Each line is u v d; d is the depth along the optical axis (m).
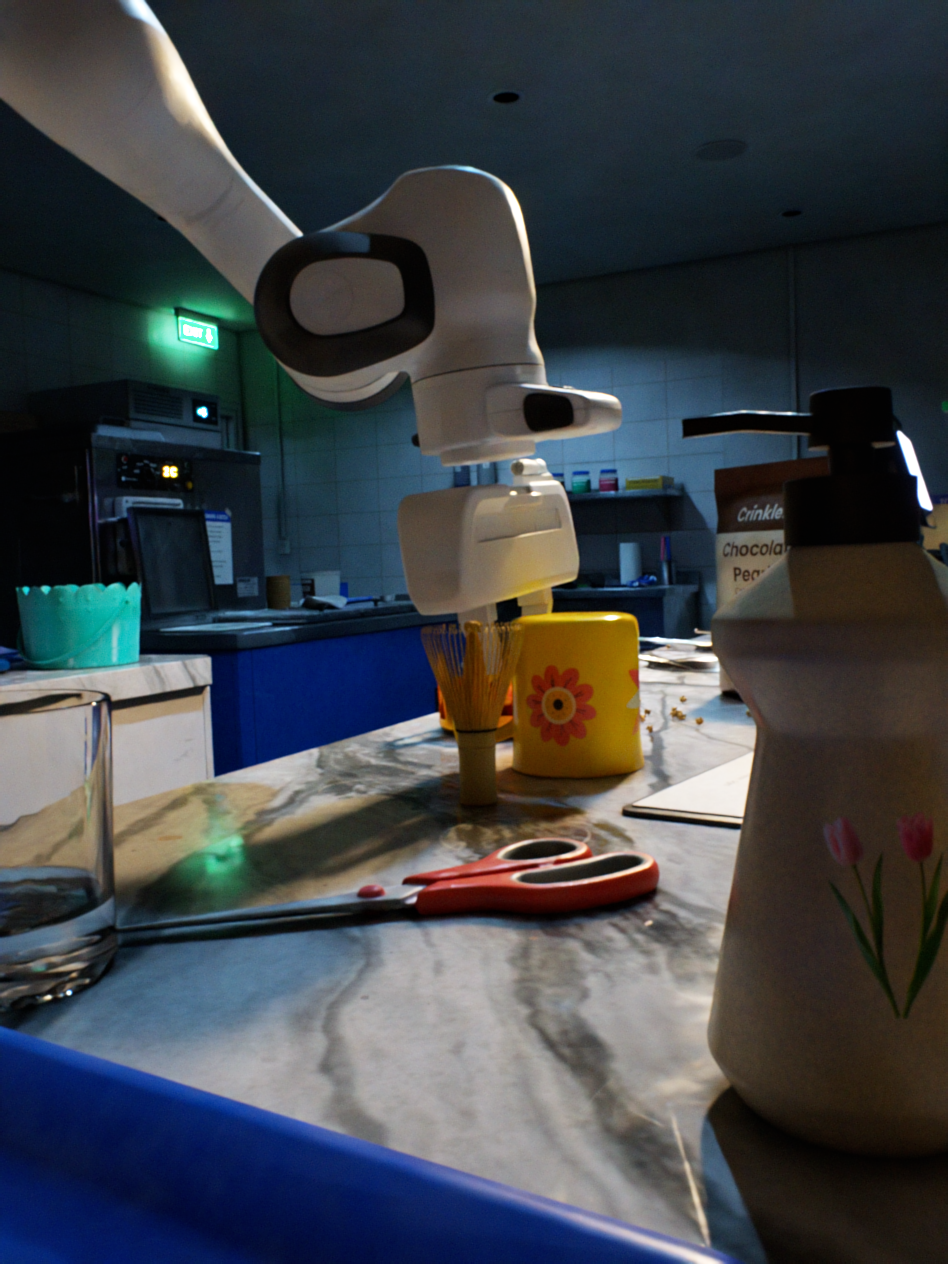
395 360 0.699
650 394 5.924
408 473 6.608
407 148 4.082
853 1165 0.244
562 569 0.787
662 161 4.311
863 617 0.237
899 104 3.841
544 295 6.154
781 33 3.285
